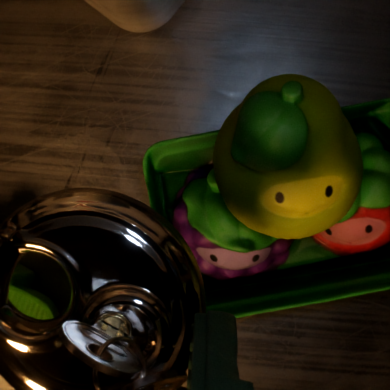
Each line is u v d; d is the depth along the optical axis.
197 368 0.151
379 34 0.308
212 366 0.151
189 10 0.315
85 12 0.319
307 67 0.312
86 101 0.321
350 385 0.317
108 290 0.184
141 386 0.161
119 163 0.321
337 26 0.310
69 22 0.320
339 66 0.311
